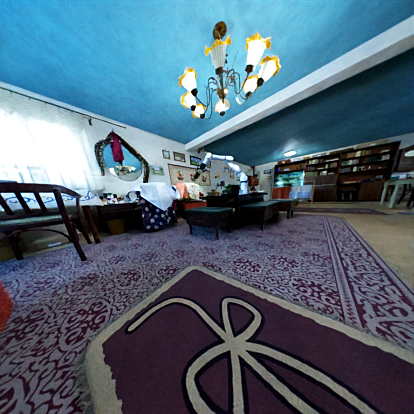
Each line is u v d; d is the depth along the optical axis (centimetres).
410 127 279.4
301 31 99.2
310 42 107.0
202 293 54.7
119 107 168.4
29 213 73.1
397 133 307.9
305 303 47.4
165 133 242.9
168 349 35.2
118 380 29.7
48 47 99.9
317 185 432.9
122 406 25.9
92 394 27.8
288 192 357.6
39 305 53.9
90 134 178.6
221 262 79.7
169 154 272.8
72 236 87.3
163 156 262.9
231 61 118.5
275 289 55.1
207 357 32.9
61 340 39.5
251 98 166.3
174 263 81.9
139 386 28.5
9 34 91.1
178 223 207.7
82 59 109.6
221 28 93.4
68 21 86.3
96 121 181.8
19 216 70.6
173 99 160.2
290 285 56.9
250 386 27.5
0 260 101.9
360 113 214.9
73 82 129.9
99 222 196.4
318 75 131.9
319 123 239.6
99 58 109.6
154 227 159.9
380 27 99.7
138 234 155.7
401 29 97.6
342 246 91.8
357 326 37.9
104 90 141.4
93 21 87.0
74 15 83.7
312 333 37.0
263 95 162.4
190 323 42.1
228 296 52.3
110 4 80.0
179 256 91.2
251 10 86.2
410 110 214.7
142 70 122.0
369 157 349.7
